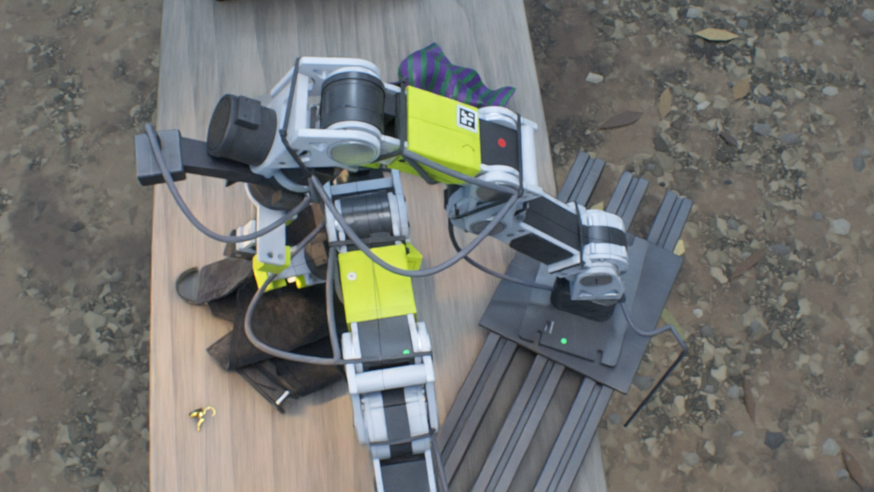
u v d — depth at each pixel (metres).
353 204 0.955
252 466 1.164
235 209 1.314
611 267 1.073
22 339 1.958
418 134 0.833
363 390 0.861
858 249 2.079
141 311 1.991
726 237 2.086
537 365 1.184
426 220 1.311
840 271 2.055
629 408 1.920
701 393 1.934
